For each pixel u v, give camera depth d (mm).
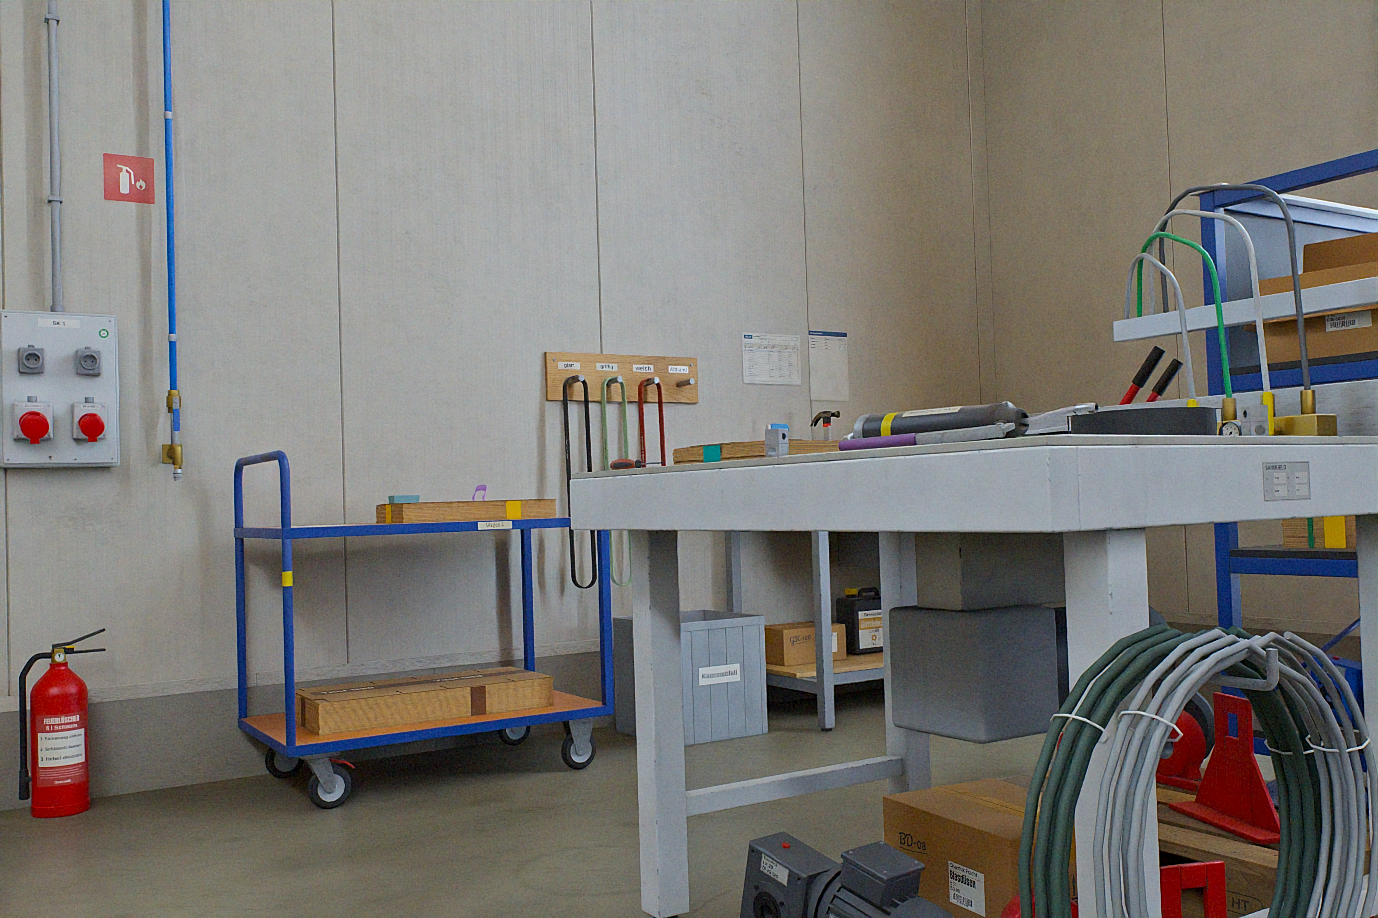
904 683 1933
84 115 3803
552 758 4108
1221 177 4822
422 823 3310
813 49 5338
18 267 3690
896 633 1948
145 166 3888
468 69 4484
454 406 4401
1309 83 4514
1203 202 3058
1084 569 1496
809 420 5242
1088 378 5378
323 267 4174
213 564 3947
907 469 1584
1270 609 4667
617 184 4793
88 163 3803
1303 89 4534
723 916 2494
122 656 3796
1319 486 1665
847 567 5317
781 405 5167
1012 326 5747
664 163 4911
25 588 3664
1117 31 5229
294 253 4124
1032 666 1856
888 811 2448
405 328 4318
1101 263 5312
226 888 2787
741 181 5106
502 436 4494
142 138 3888
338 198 4212
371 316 4255
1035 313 5628
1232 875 2305
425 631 4310
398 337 4303
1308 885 1505
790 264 5223
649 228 4862
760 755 4051
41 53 3747
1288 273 3209
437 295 4385
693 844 3025
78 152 3789
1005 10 5761
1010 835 2152
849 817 3233
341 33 4241
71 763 3529
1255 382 2946
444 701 3764
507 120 4557
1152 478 1482
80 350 3662
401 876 2837
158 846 3163
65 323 3674
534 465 4557
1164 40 5036
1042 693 1865
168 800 3674
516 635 4491
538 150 4619
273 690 4029
